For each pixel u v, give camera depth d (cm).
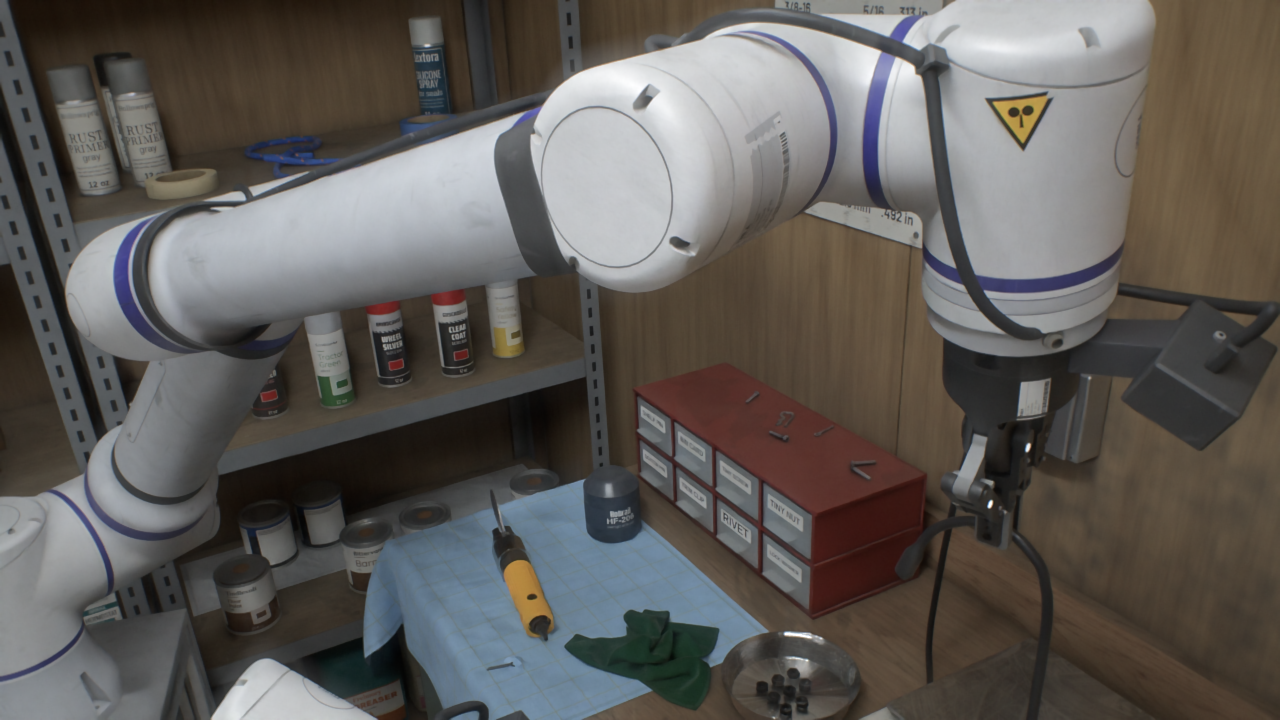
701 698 116.6
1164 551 105.3
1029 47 45.3
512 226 49.2
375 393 194.7
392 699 231.7
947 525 70.8
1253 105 86.2
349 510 241.0
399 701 233.0
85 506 130.1
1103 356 55.0
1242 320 91.8
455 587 140.2
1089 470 111.1
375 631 156.2
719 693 117.5
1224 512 98.2
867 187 54.0
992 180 49.3
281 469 231.9
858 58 51.9
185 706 158.2
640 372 202.6
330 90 206.5
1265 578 96.2
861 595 130.9
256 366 104.4
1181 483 101.5
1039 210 49.3
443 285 60.2
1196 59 89.4
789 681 116.6
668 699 117.0
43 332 157.4
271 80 201.0
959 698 103.3
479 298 238.1
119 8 185.2
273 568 219.7
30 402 203.1
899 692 115.4
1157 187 95.7
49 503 129.7
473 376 198.6
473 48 215.6
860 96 51.4
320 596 210.3
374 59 208.1
